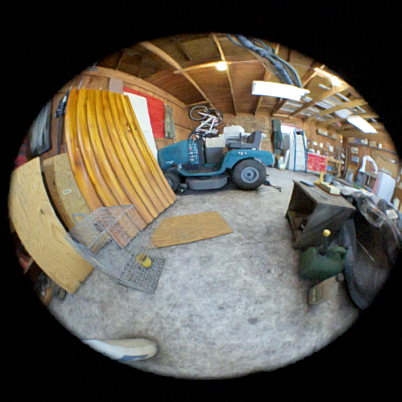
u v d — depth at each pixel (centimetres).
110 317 15.0
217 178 150.0
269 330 14.1
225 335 16.3
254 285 38.1
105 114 46.5
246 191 147.4
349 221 28.4
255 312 24.9
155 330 16.7
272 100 193.3
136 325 16.5
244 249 60.4
